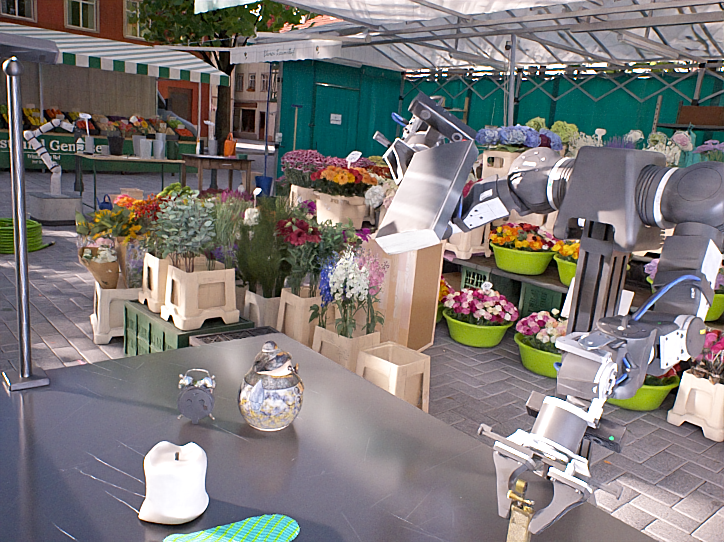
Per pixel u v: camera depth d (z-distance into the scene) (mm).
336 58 9444
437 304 3741
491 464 909
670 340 812
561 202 1074
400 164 982
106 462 826
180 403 940
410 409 1070
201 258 3085
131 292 3359
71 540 671
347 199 5562
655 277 910
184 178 7970
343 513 760
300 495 790
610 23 4855
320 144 9682
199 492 723
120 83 14712
